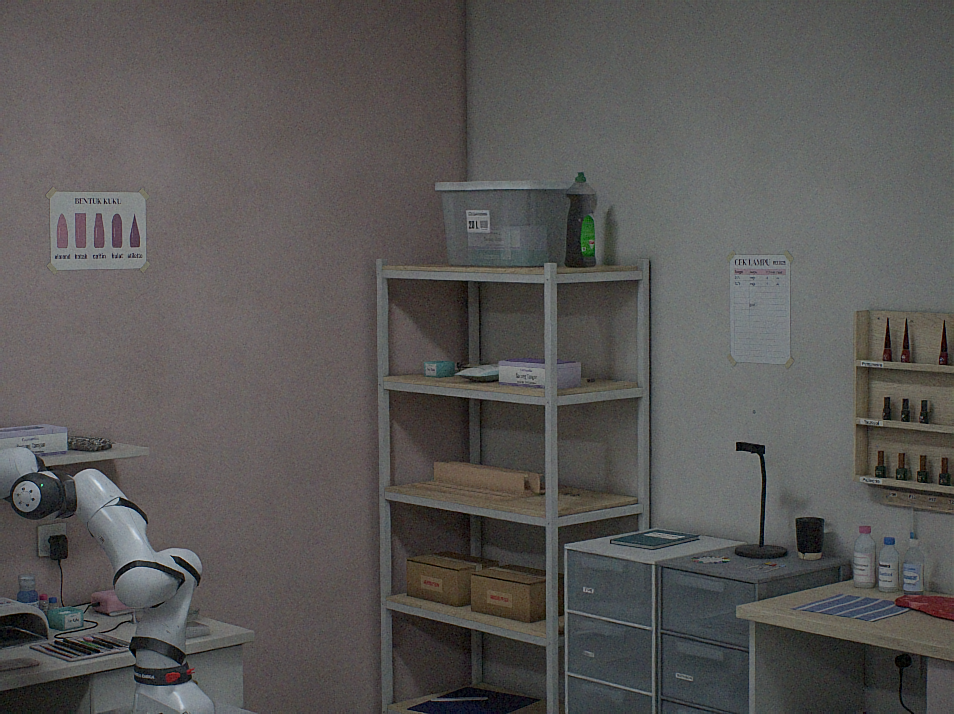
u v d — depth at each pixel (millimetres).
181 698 4118
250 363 5479
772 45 5062
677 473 5410
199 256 5341
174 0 5240
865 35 4836
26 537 5021
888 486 4866
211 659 4743
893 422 4765
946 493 4736
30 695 4751
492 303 5954
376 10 5723
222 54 5357
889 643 4294
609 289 5568
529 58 5762
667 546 5156
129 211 5178
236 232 5422
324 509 5691
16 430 4902
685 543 5206
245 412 5477
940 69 4675
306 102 5564
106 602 4981
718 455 5291
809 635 4790
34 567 5042
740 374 5213
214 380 5398
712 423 5300
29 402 5005
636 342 5499
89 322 5114
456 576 5615
